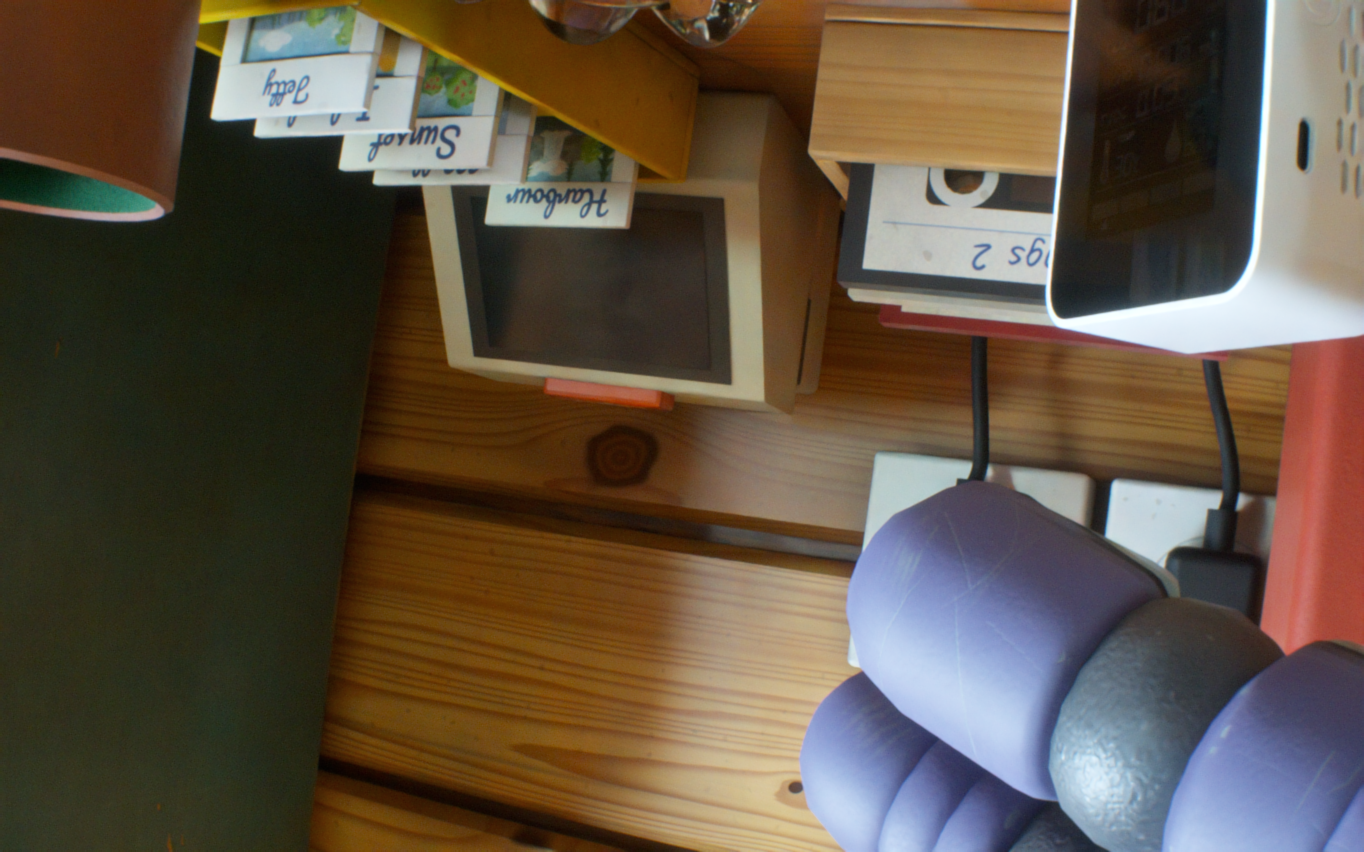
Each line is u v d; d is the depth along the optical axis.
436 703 0.636
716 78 0.418
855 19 0.337
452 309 0.480
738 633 0.584
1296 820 0.056
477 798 0.642
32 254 0.449
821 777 0.091
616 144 0.372
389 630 0.649
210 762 0.563
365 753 0.648
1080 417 0.539
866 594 0.078
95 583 0.493
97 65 0.232
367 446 0.664
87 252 0.473
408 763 0.639
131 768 0.518
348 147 0.360
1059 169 0.267
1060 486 0.507
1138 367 0.532
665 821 0.588
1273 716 0.059
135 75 0.239
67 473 0.476
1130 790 0.064
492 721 0.624
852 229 0.345
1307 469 0.317
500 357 0.484
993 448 0.551
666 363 0.463
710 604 0.590
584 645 0.610
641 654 0.600
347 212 0.614
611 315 0.460
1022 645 0.069
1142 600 0.070
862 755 0.088
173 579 0.533
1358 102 0.211
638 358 0.466
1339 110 0.208
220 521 0.557
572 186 0.401
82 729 0.492
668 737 0.591
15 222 0.440
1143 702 0.064
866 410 0.573
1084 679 0.067
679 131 0.401
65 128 0.228
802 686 0.571
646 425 0.609
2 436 0.446
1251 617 0.455
